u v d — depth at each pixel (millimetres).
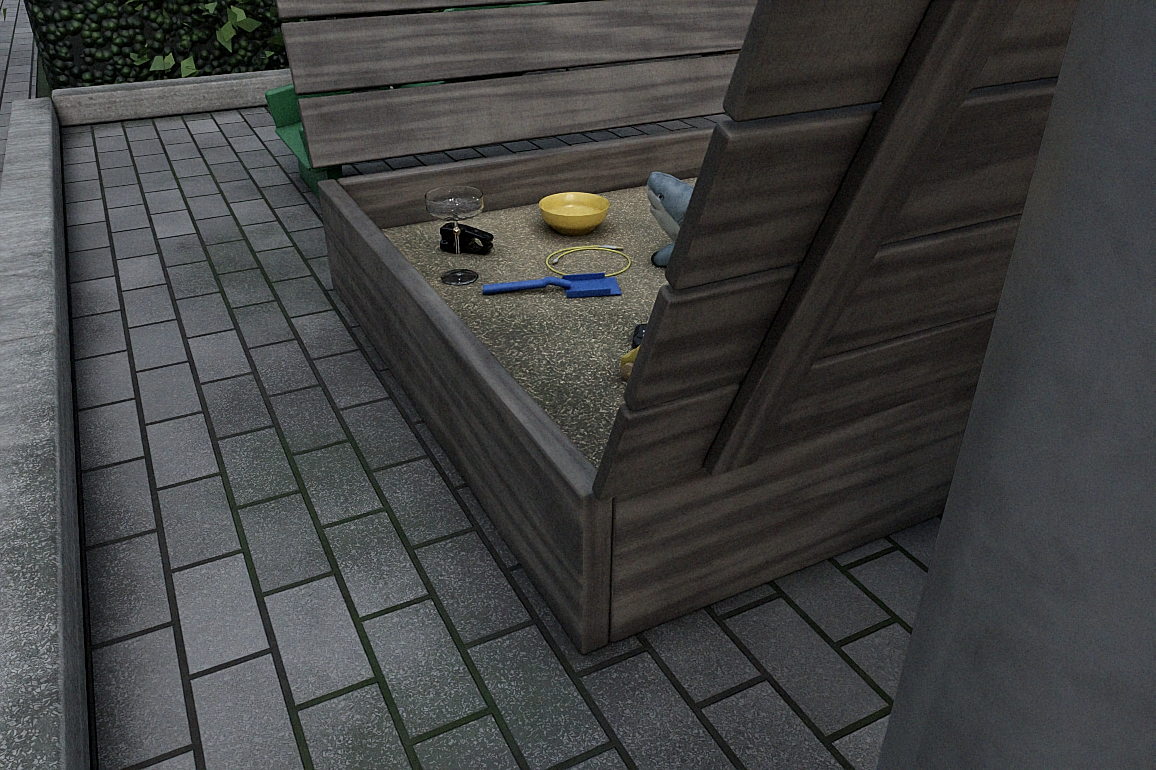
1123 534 100
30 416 1314
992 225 825
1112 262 95
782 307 758
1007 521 117
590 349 1452
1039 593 113
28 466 1206
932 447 1196
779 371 810
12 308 1631
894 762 158
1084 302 100
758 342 794
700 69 2231
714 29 2237
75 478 1339
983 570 123
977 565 124
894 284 822
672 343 733
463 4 1966
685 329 725
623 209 2034
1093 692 109
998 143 716
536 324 1530
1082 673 110
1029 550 113
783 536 1133
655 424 828
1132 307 94
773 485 1077
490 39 1998
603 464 870
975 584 125
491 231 1913
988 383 123
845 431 1094
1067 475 106
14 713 857
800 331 769
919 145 635
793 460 1073
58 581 1020
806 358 814
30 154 2483
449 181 1956
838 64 564
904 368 982
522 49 2032
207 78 3347
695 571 1083
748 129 581
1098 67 96
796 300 739
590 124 2119
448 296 1628
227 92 3345
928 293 867
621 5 2125
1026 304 112
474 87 1993
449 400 1321
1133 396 95
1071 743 114
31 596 993
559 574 1060
